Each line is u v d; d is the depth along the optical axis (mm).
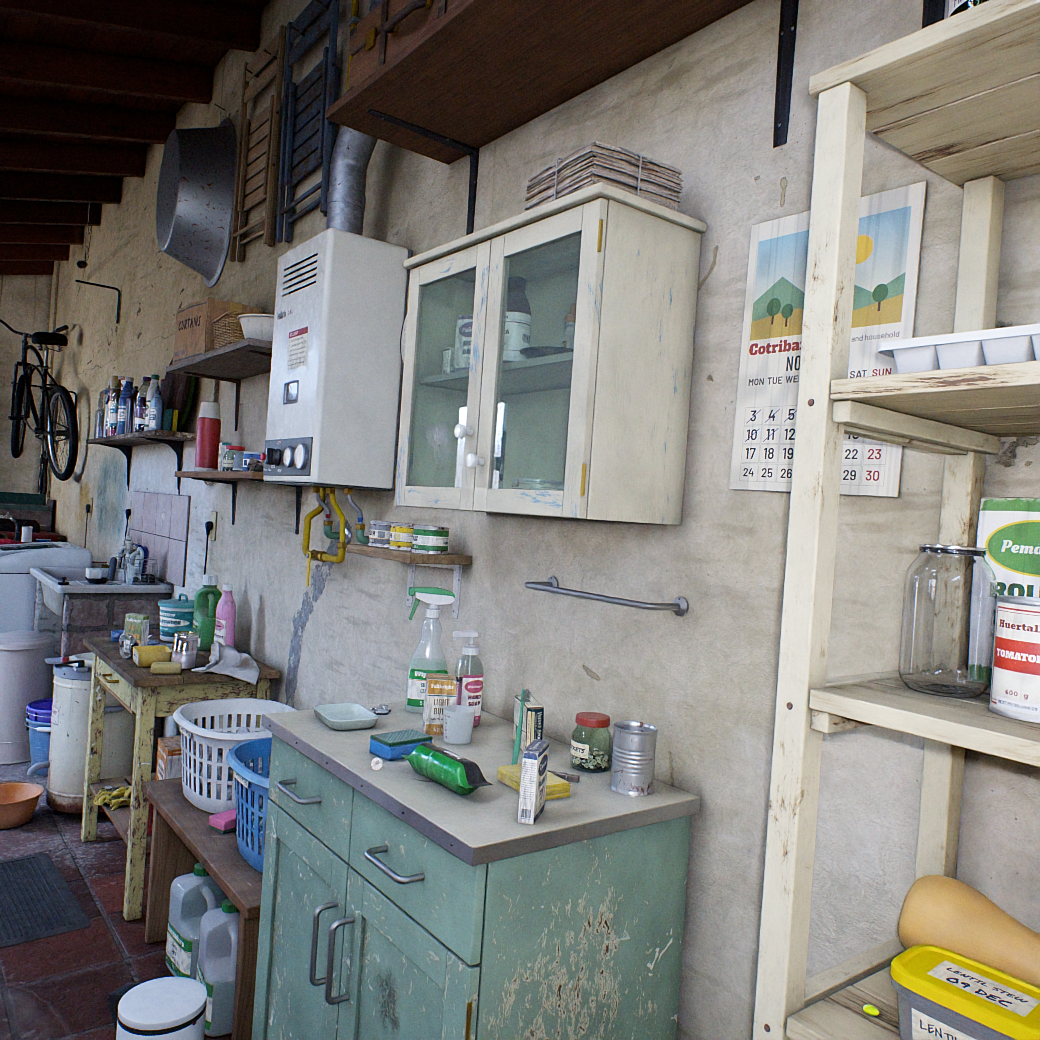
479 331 1574
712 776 1389
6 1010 2120
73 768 3309
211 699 2724
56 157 4553
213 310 3013
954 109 891
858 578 1201
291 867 1645
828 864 1215
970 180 1061
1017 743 693
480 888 1147
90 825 3152
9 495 6608
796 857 852
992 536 934
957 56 794
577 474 1332
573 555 1694
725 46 1448
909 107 893
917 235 1153
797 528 867
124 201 5218
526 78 1700
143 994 1754
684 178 1508
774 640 1308
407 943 1273
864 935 1167
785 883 857
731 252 1414
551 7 1458
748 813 1329
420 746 1403
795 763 855
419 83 1750
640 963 1345
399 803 1278
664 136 1553
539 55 1612
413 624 2178
